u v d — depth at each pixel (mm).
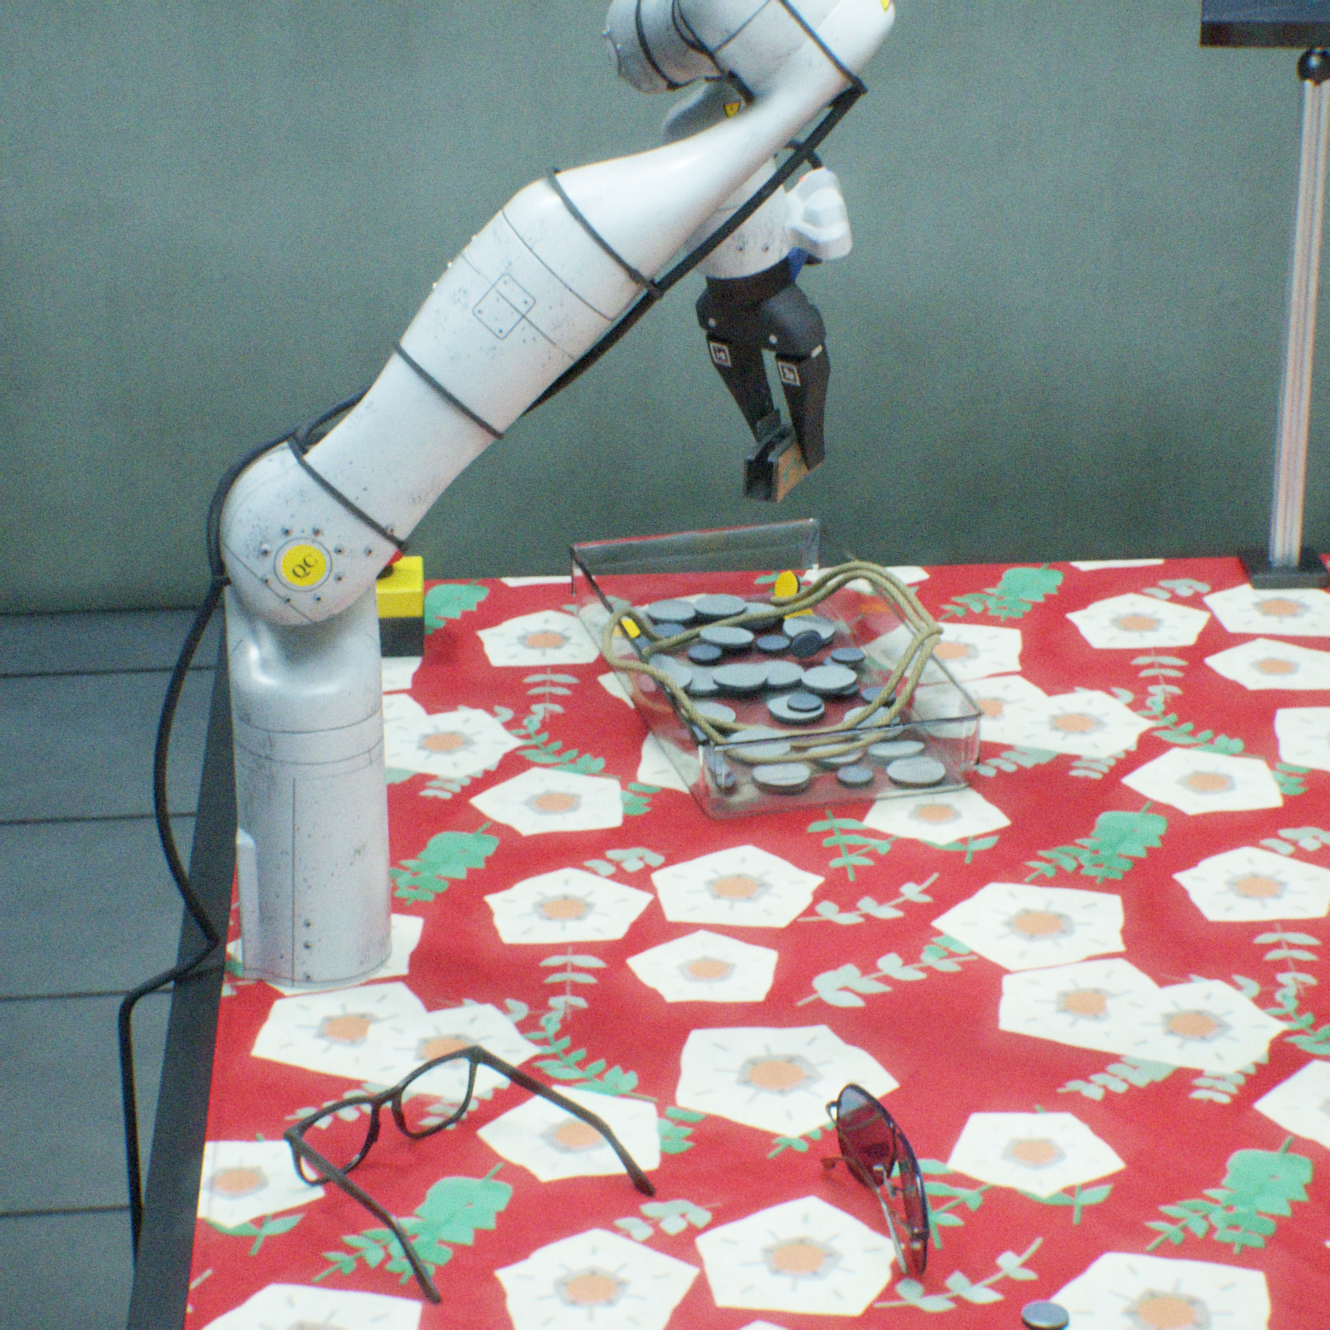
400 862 2509
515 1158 2156
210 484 5100
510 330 2187
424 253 5002
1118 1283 2034
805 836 2542
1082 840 2534
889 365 5120
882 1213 2100
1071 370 5147
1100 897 2456
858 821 2563
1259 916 2430
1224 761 2650
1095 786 2613
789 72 2153
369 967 2358
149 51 4868
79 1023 4082
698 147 2185
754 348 2661
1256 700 2747
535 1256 2061
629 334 5070
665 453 5140
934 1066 2251
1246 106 5026
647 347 5080
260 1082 2239
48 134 4898
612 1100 2216
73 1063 4001
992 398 5152
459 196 4977
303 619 2243
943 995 2333
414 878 2487
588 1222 2092
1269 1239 2075
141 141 4912
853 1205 2107
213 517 2258
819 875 2487
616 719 2722
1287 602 2919
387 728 2710
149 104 4894
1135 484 5219
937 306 5094
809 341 2593
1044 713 2727
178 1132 2192
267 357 5038
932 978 2354
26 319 4989
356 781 2305
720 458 5150
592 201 2178
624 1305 2016
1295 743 2677
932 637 2686
